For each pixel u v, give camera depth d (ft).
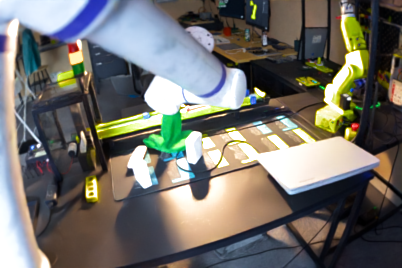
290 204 2.597
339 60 6.361
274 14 8.532
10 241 1.062
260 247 5.032
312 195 2.665
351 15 3.067
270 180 2.931
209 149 3.504
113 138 3.668
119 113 10.695
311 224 5.359
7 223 1.048
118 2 0.970
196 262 4.855
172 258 2.257
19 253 1.113
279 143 3.500
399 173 5.189
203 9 14.802
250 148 3.455
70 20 0.838
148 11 1.148
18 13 0.692
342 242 3.379
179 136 3.771
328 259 4.546
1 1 0.588
